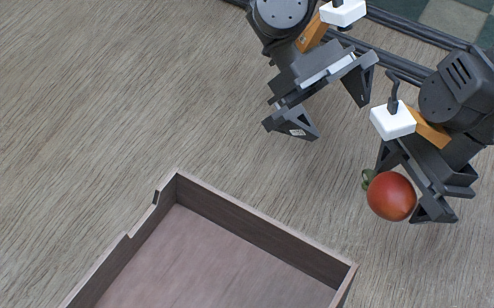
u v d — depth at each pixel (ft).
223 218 3.128
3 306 3.148
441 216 2.700
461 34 8.282
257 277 3.055
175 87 3.971
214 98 3.947
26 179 3.539
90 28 4.184
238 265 3.081
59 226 3.400
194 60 4.103
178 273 3.037
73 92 3.890
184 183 3.098
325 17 2.615
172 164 3.662
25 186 3.515
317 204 3.590
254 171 3.678
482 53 2.513
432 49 4.311
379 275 3.383
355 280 3.357
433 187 2.750
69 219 3.426
